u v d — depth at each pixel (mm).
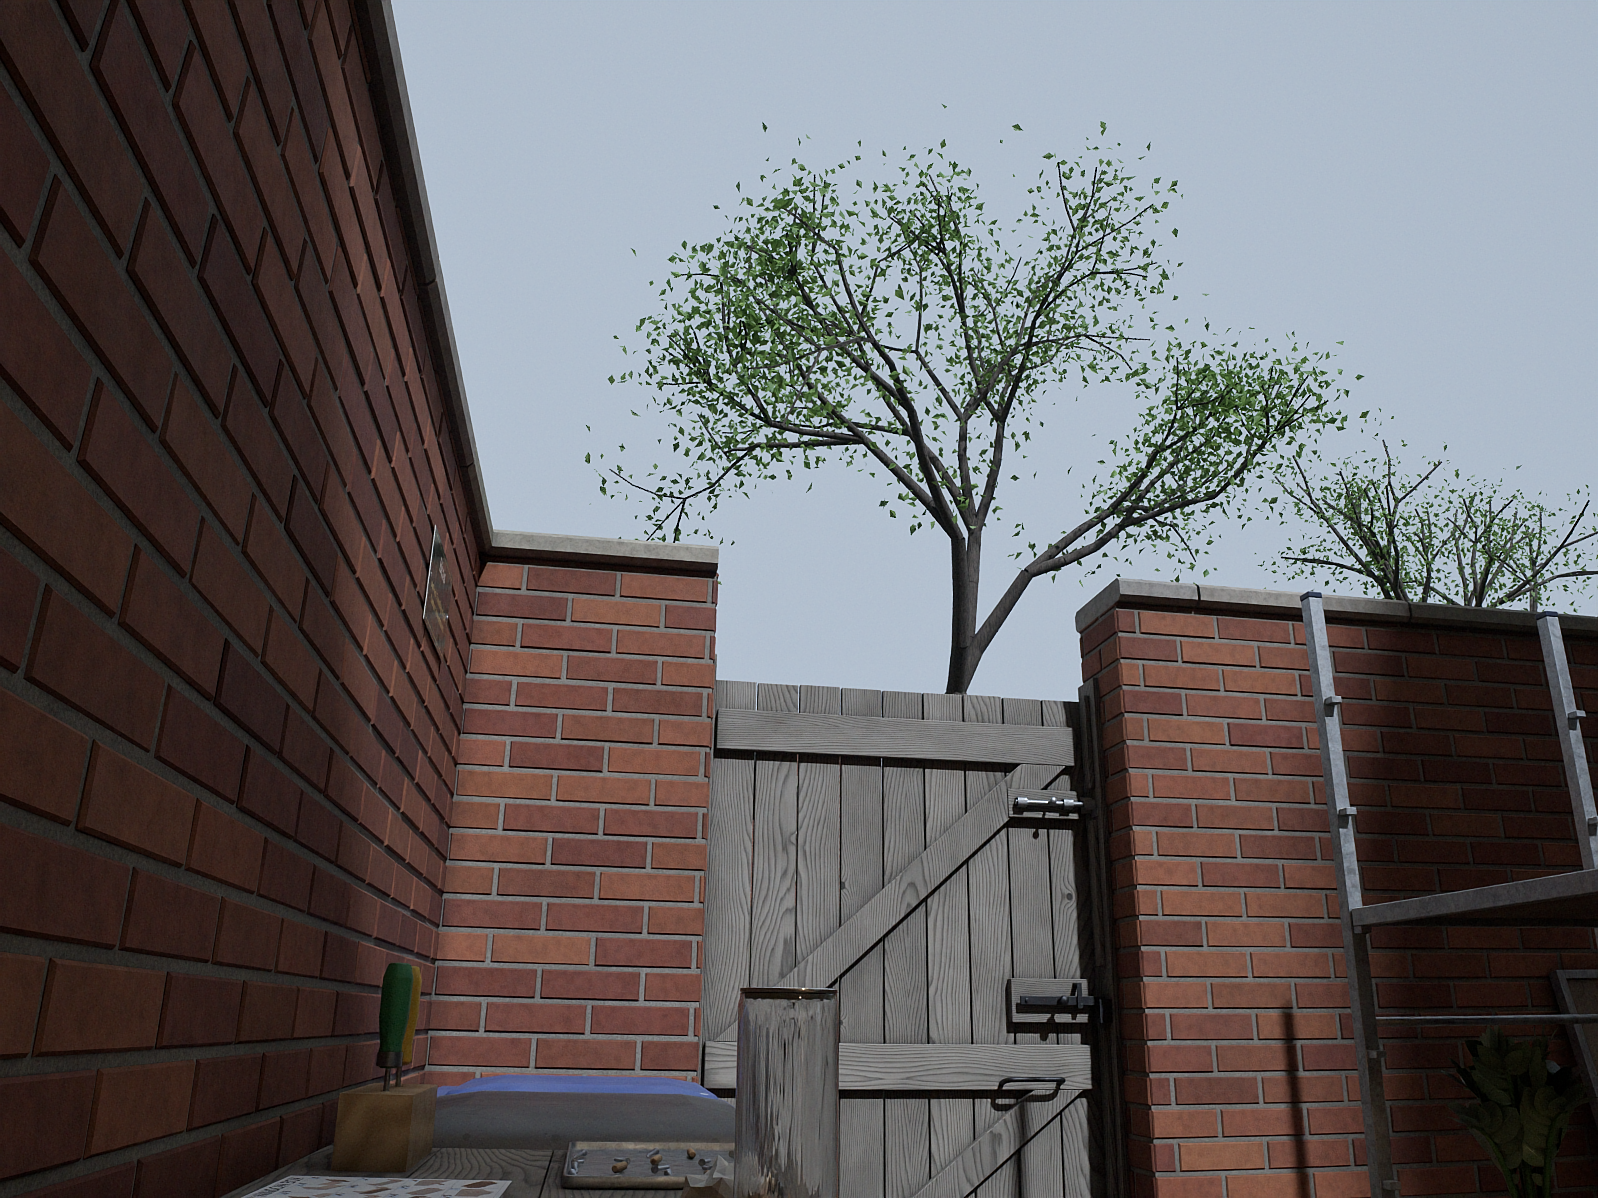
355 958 1583
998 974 2771
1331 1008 2663
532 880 2464
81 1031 731
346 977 1529
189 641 888
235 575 988
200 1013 960
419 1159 1178
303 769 1250
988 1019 2732
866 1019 2687
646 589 2721
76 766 708
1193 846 2734
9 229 587
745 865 2759
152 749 837
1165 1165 2482
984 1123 2653
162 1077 879
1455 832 2862
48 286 635
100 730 747
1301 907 2728
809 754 2867
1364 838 2816
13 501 610
